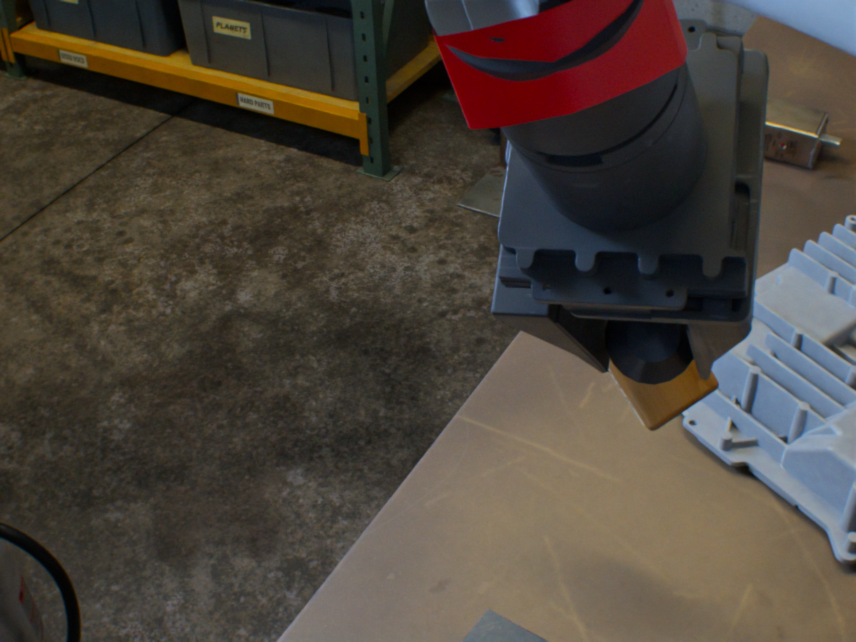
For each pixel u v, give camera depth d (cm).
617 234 34.4
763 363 59.6
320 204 243.0
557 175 31.2
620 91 25.6
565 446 59.6
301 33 245.1
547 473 58.1
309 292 218.7
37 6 287.4
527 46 25.3
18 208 247.5
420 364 201.0
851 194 77.9
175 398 196.0
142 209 244.5
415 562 53.8
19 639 124.2
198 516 174.2
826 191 78.3
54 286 223.4
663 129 29.8
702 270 33.1
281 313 213.8
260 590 162.5
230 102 261.1
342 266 224.9
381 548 54.6
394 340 206.5
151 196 248.6
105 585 163.5
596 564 53.3
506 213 36.0
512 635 48.2
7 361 205.3
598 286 34.8
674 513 55.5
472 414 61.8
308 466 182.2
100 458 184.8
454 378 197.8
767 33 99.3
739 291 33.4
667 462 58.3
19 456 185.4
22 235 238.7
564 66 25.1
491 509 56.3
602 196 32.0
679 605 51.0
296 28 244.9
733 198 34.4
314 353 204.4
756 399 58.9
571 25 24.8
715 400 59.6
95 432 189.7
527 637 48.0
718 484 56.9
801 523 54.5
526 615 51.1
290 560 166.9
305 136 266.6
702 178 34.0
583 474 58.0
